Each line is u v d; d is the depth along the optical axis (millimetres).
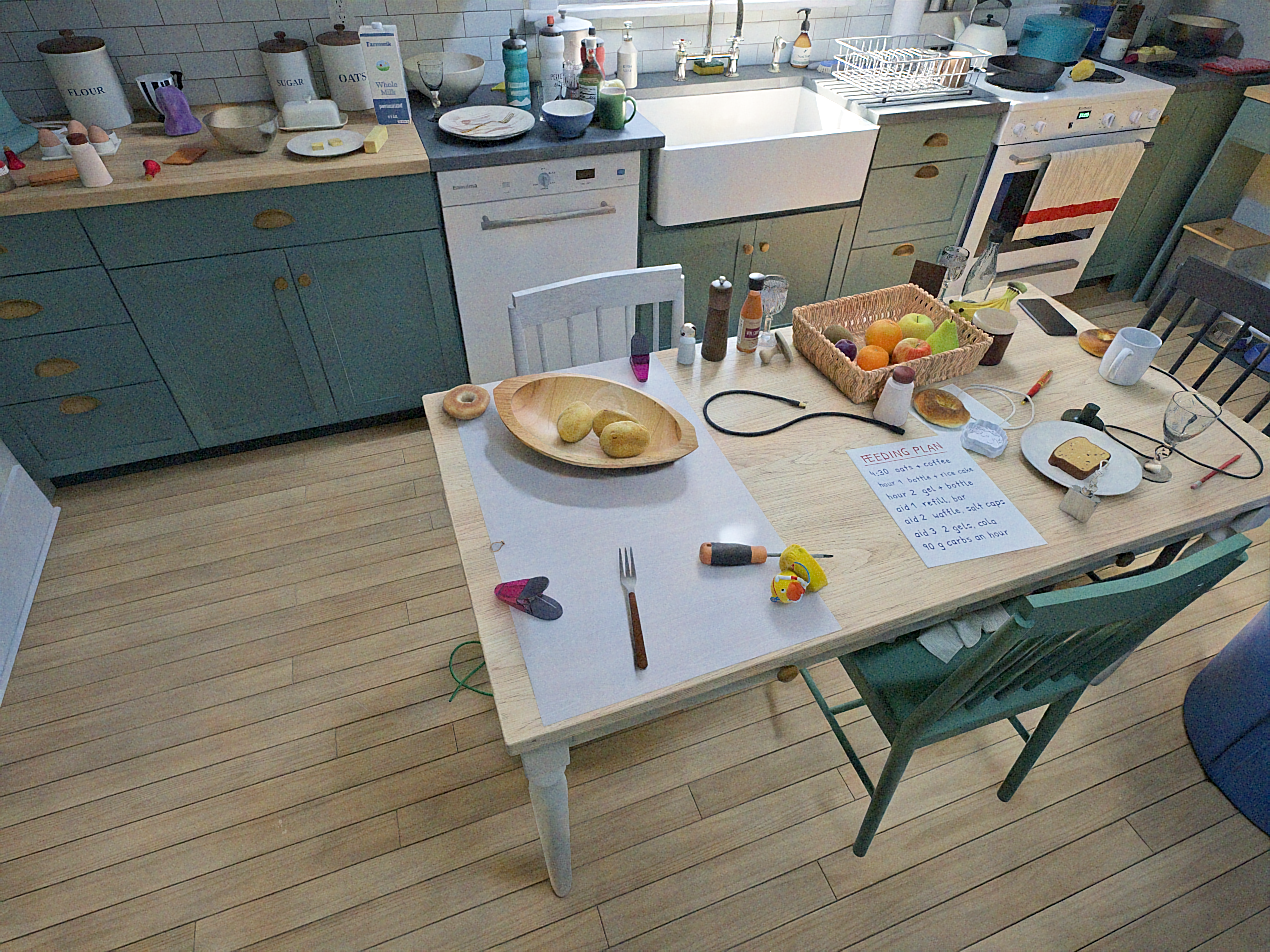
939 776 1606
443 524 2134
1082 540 1137
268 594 1930
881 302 1574
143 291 1853
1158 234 3146
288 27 2084
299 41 2048
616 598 1029
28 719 1653
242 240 1856
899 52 2671
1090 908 1418
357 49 2036
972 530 1145
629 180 2117
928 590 1055
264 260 1907
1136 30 2975
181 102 1902
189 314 1938
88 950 1325
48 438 2024
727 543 1074
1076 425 1325
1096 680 1768
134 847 1457
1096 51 2940
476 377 2385
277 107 2113
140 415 2074
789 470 1241
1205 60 2871
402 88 1994
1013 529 1149
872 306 1567
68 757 1590
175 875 1421
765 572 1071
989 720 1280
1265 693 1465
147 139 1914
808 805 1552
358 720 1672
